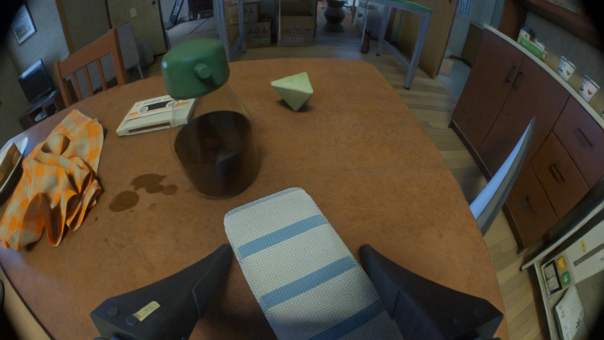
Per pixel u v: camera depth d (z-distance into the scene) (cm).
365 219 15.6
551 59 56.9
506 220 91.9
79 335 6.8
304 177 17.8
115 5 151.9
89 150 18.8
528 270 69.3
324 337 8.8
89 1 108.9
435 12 160.4
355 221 15.5
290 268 11.0
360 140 20.9
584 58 31.5
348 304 9.9
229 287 12.1
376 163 19.1
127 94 27.6
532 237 66.4
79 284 9.6
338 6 252.5
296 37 222.5
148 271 12.0
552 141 53.7
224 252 11.7
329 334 8.9
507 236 85.2
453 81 206.6
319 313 9.6
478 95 104.4
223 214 15.4
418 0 179.2
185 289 7.1
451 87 193.6
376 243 14.4
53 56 101.5
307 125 22.0
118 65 49.8
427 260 13.4
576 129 37.2
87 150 18.6
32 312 5.5
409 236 14.7
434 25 169.9
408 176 18.3
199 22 362.5
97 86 125.5
